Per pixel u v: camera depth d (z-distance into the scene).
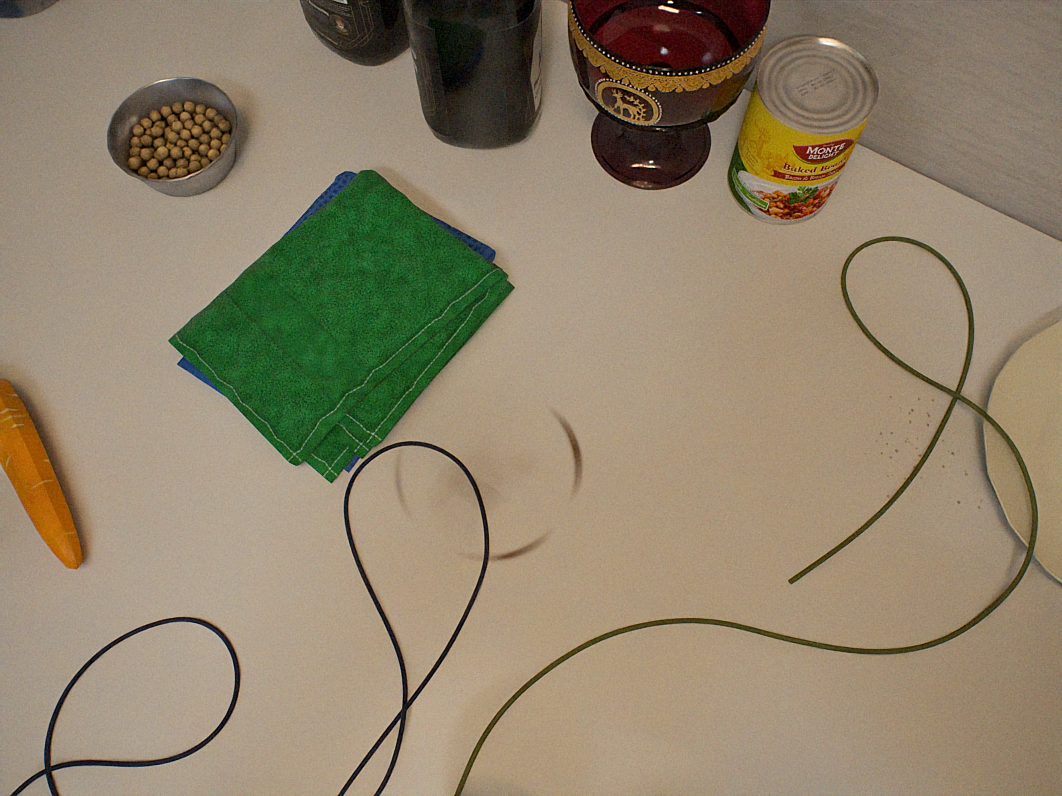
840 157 0.584
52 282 0.637
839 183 0.659
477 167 0.669
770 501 0.571
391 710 0.527
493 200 0.658
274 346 0.588
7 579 0.559
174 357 0.614
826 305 0.622
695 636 0.541
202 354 0.590
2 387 0.580
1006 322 0.616
